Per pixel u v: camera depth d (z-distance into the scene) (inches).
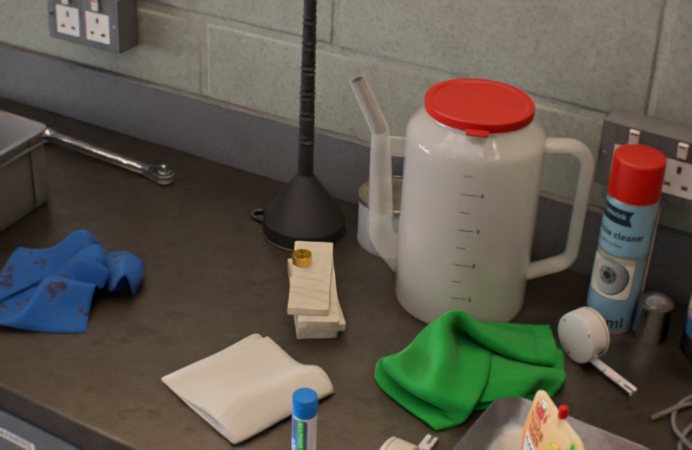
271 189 64.27
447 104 49.77
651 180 48.82
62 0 65.46
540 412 37.15
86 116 70.75
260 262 57.47
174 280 55.67
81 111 70.79
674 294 55.41
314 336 51.89
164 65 66.46
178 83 66.53
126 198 62.68
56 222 60.07
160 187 63.96
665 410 47.61
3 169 57.54
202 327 52.32
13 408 48.13
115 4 63.76
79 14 65.52
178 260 57.30
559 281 57.02
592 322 49.86
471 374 48.40
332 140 61.89
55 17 66.62
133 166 64.91
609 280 51.77
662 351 51.96
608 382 49.79
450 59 56.71
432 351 48.78
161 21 65.07
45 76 71.06
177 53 65.54
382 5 57.27
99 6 64.44
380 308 54.32
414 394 47.43
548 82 54.54
